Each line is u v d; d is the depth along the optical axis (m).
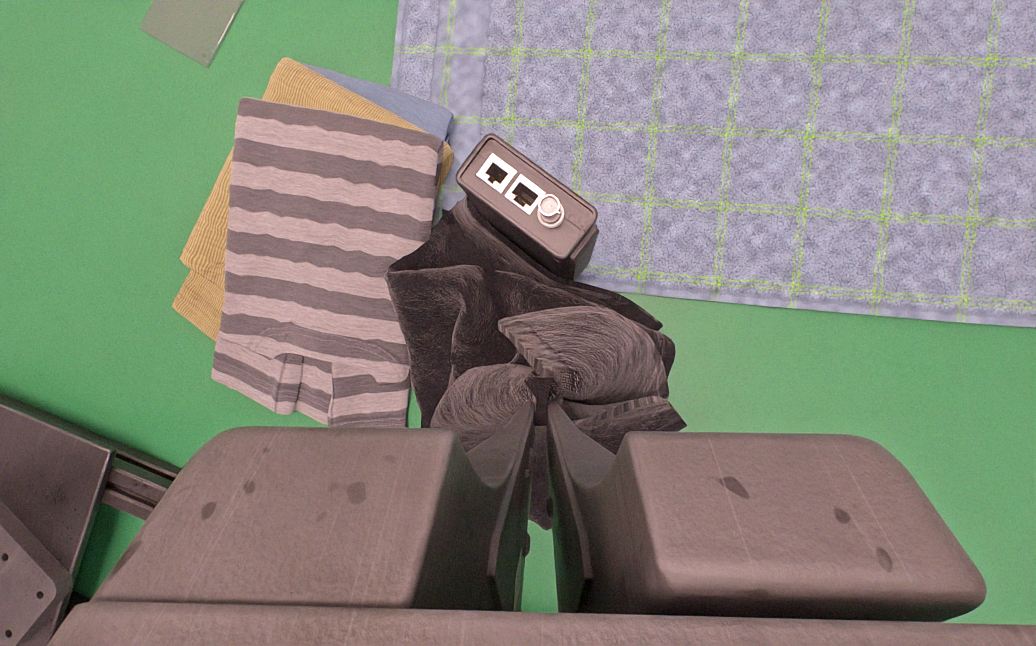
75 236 0.350
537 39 0.310
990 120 0.280
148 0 0.346
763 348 0.296
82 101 0.351
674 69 0.300
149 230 0.344
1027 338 0.280
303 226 0.283
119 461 0.320
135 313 0.344
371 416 0.313
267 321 0.306
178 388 0.340
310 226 0.283
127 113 0.347
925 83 0.284
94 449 0.306
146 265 0.344
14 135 0.357
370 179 0.280
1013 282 0.277
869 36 0.287
